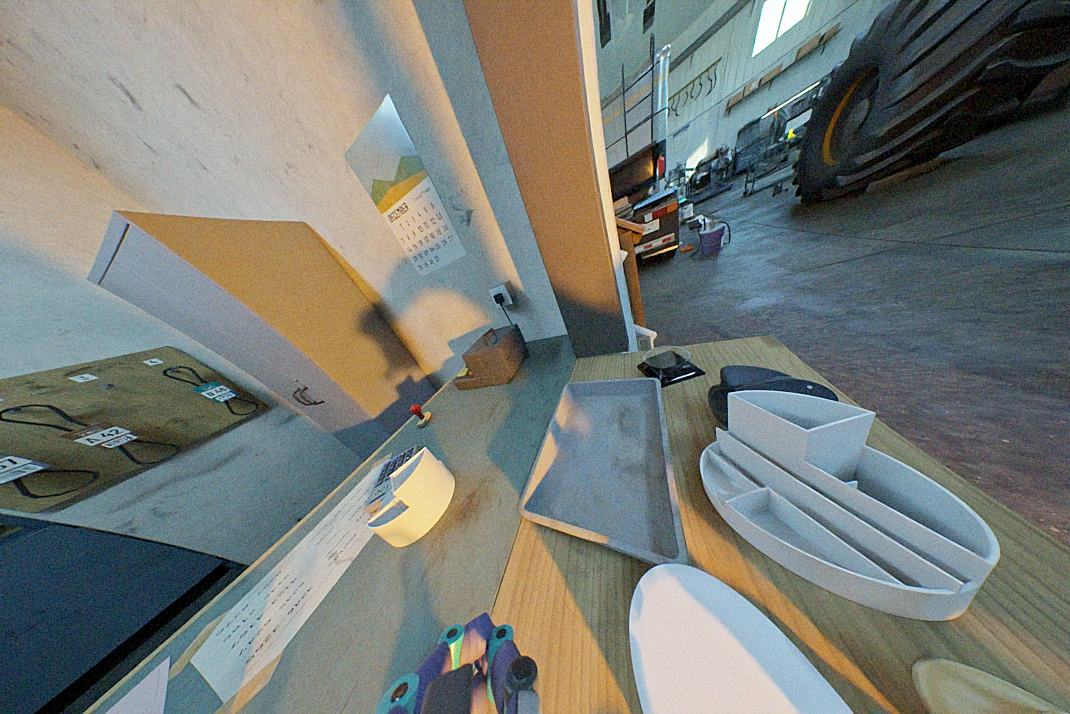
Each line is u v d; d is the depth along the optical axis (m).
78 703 1.665
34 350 1.275
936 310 1.591
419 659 0.303
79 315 1.335
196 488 1.466
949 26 2.842
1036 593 0.235
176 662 0.452
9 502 1.224
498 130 0.670
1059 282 1.550
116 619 1.694
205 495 1.484
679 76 11.185
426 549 0.402
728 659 0.196
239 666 0.398
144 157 1.264
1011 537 0.255
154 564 1.749
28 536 1.563
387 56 0.690
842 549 0.235
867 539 0.234
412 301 1.194
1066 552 0.248
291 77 0.818
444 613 0.324
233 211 1.275
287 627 0.407
